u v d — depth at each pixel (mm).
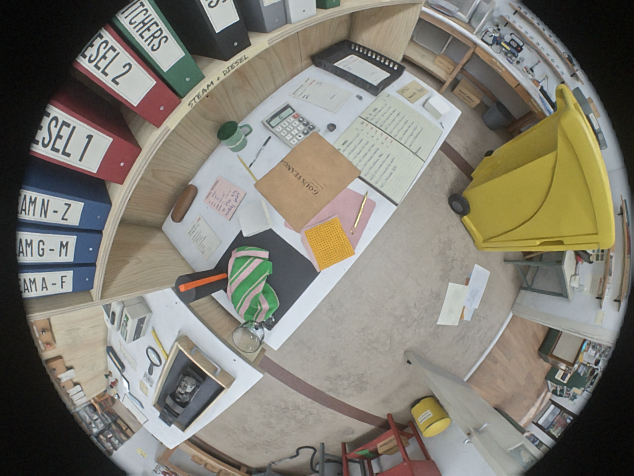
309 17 173
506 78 636
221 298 583
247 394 1299
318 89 609
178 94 158
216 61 169
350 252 572
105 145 99
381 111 595
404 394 1299
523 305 1184
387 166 586
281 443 1268
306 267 583
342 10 180
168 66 105
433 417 979
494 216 981
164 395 396
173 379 401
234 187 588
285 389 1304
